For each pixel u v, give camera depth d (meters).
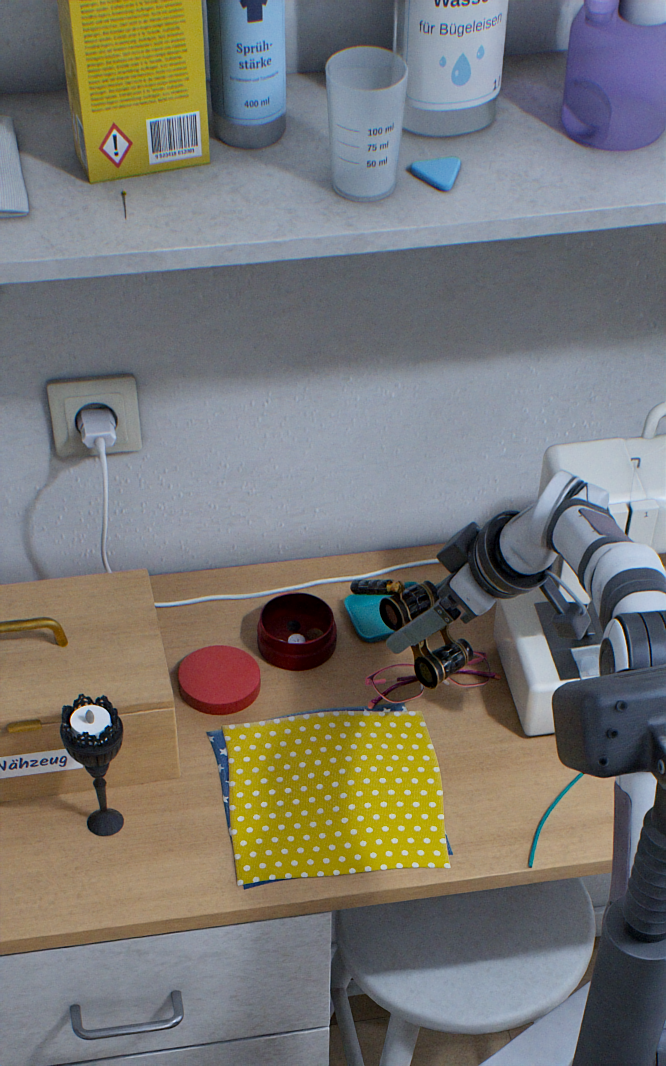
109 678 1.615
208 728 1.727
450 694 1.760
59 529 1.785
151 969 1.653
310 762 1.702
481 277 1.643
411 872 1.628
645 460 1.574
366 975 1.929
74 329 1.610
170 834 1.649
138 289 1.589
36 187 1.362
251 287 1.608
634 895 1.034
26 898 1.603
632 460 1.561
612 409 1.791
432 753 1.712
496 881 1.637
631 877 1.029
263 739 1.718
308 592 1.840
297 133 1.412
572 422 1.794
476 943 1.960
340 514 1.834
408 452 1.786
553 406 1.774
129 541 1.812
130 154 1.359
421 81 1.375
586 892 2.003
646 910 1.037
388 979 1.927
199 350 1.649
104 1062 1.766
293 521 1.830
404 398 1.733
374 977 1.927
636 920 1.049
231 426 1.723
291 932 1.646
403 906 1.988
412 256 1.613
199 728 1.727
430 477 1.817
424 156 1.397
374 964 1.938
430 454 1.793
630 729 0.956
